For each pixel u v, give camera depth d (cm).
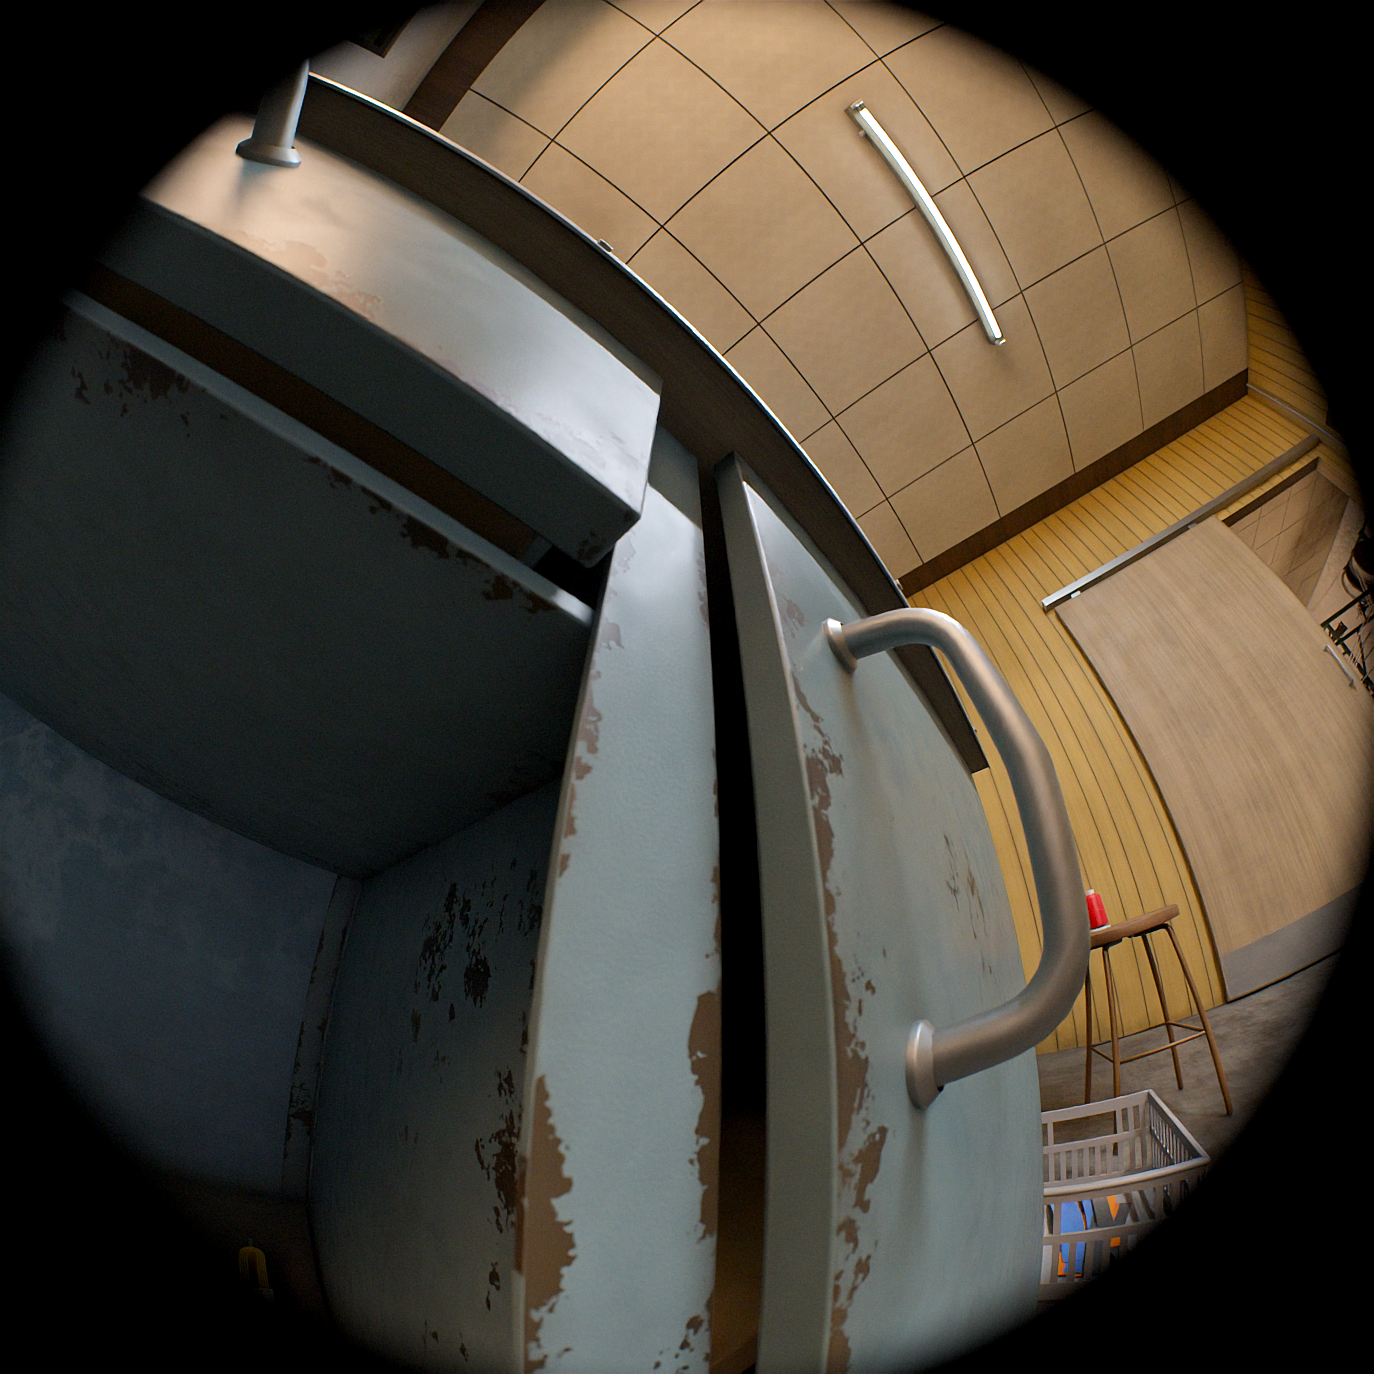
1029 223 80.4
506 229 10.6
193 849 34.3
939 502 205.4
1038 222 78.3
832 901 6.6
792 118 71.6
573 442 7.1
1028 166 59.9
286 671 10.1
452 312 6.2
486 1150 7.8
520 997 10.3
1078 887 5.8
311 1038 32.6
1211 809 86.8
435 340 5.4
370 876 40.4
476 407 5.8
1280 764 65.1
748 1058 45.4
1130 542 150.4
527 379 7.0
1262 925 52.7
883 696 17.0
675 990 5.7
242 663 9.9
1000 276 104.4
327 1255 11.2
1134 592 140.9
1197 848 86.8
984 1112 8.7
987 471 184.4
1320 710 52.3
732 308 140.7
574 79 60.5
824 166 86.1
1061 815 6.7
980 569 228.1
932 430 173.3
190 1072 21.0
